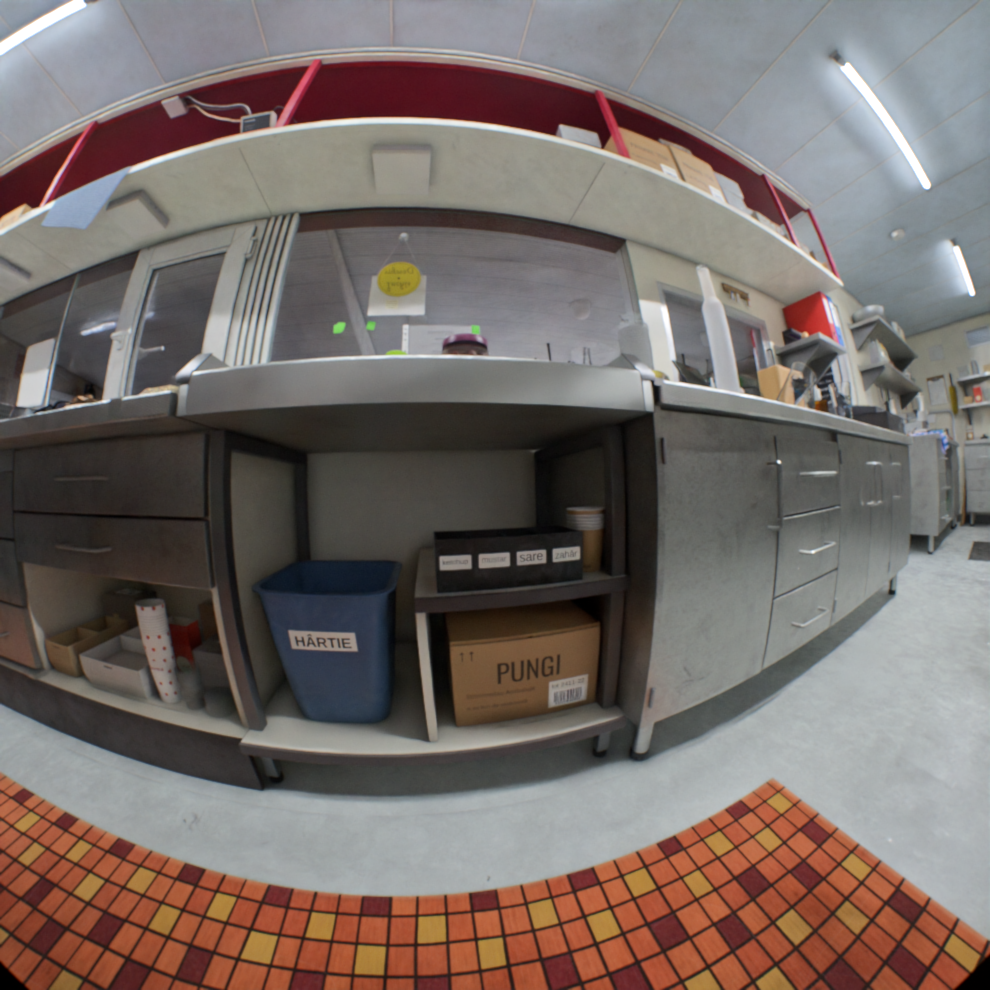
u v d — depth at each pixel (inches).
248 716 17.46
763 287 52.74
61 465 14.16
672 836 12.73
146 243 30.22
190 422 15.92
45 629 13.69
